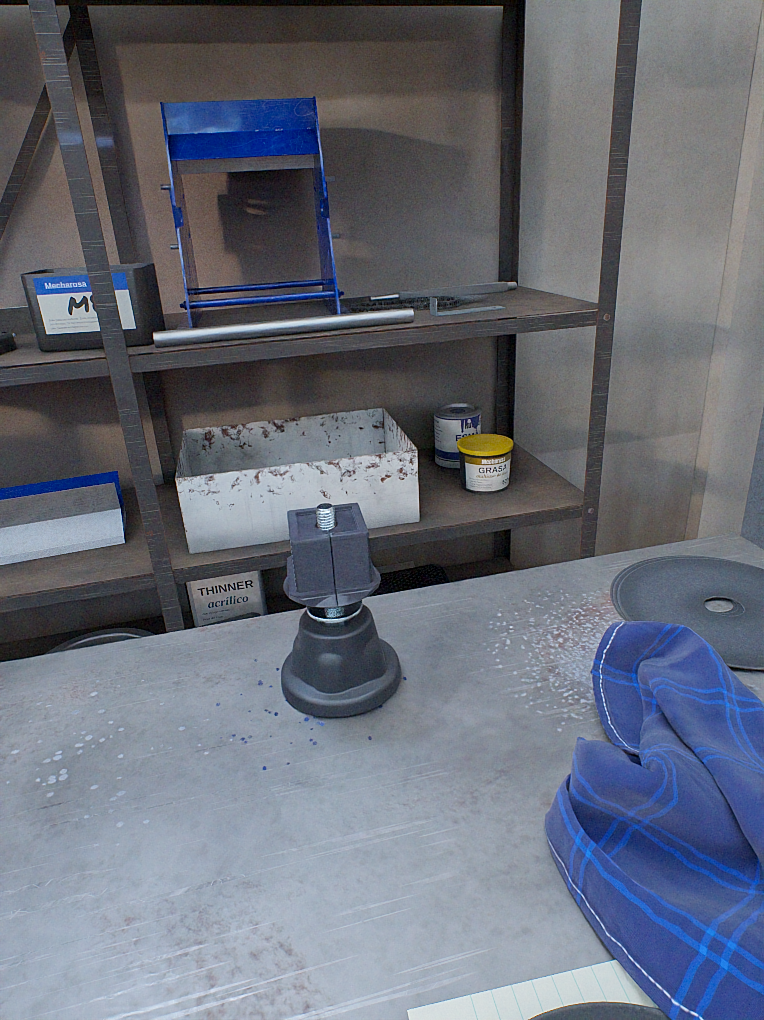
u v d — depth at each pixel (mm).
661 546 503
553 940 243
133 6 1255
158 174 1369
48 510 1308
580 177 1576
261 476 1226
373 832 288
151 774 325
